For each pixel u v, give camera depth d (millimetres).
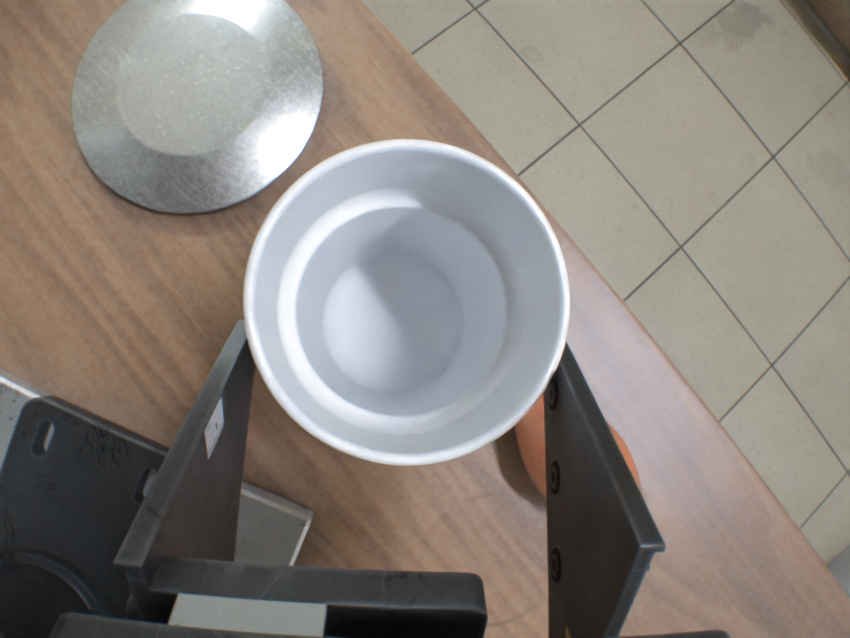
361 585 88
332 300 253
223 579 86
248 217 258
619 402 270
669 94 1105
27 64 252
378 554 254
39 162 250
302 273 178
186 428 109
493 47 1074
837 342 1109
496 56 1073
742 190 1107
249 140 249
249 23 252
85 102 245
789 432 1085
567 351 151
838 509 1087
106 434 222
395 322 257
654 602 265
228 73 249
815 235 1119
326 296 246
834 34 1143
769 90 1131
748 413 1078
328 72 266
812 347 1102
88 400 246
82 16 256
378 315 257
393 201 181
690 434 272
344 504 254
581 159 1076
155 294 252
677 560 268
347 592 86
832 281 1116
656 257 1078
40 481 218
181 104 246
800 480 1081
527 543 261
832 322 1110
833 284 1116
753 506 273
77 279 249
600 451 114
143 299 251
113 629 72
